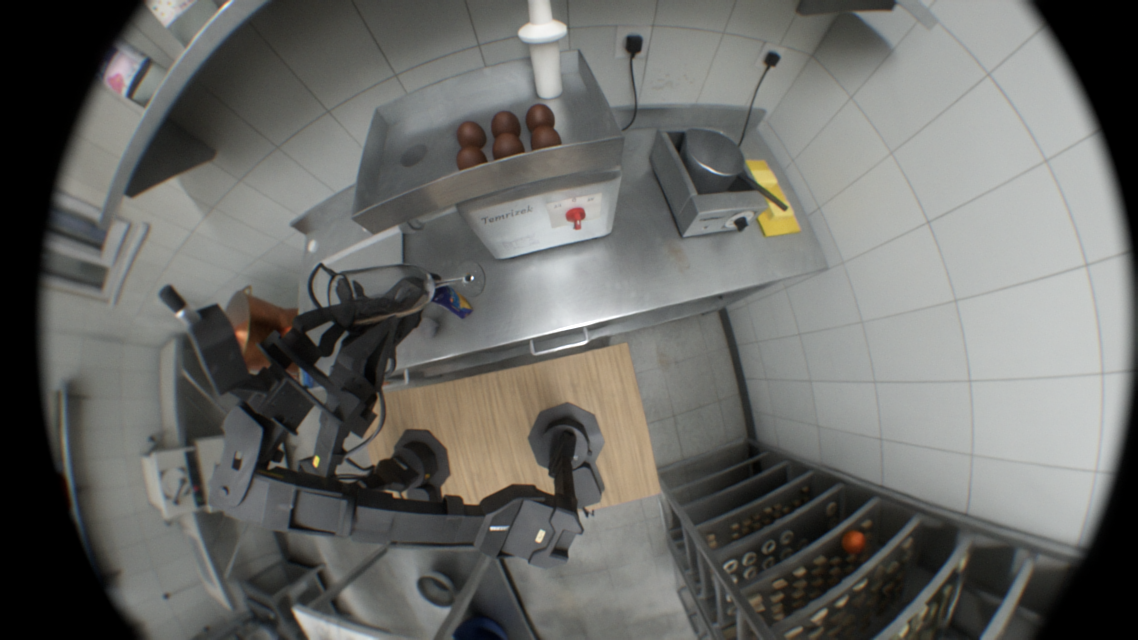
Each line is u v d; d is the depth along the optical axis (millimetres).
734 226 596
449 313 591
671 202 612
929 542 264
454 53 359
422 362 571
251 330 540
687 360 1449
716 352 1456
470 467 677
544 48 263
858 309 580
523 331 585
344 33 214
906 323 422
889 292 463
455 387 716
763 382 1164
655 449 1366
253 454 94
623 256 615
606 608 1174
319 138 389
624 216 633
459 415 703
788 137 641
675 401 1411
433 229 628
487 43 361
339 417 139
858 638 246
